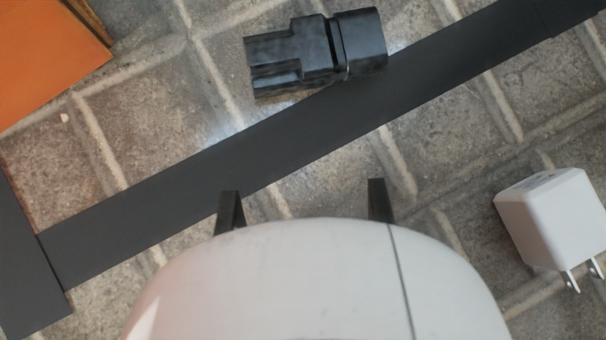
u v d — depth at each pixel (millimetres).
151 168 203
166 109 205
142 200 201
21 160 199
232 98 208
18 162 198
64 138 201
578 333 212
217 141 206
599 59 225
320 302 67
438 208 212
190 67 208
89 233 198
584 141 221
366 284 70
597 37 226
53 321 194
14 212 196
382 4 218
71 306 195
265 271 73
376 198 106
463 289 76
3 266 194
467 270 82
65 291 195
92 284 197
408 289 71
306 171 208
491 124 217
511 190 205
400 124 214
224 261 77
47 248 196
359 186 210
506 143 217
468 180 214
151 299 80
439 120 215
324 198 208
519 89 220
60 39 161
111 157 202
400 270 73
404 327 65
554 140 219
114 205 200
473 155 215
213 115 207
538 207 185
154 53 207
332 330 63
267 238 80
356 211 209
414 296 70
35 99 185
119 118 203
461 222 212
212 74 208
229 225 105
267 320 66
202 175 204
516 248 213
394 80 215
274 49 184
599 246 186
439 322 67
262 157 207
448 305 71
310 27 186
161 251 200
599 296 215
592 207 187
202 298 73
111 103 204
